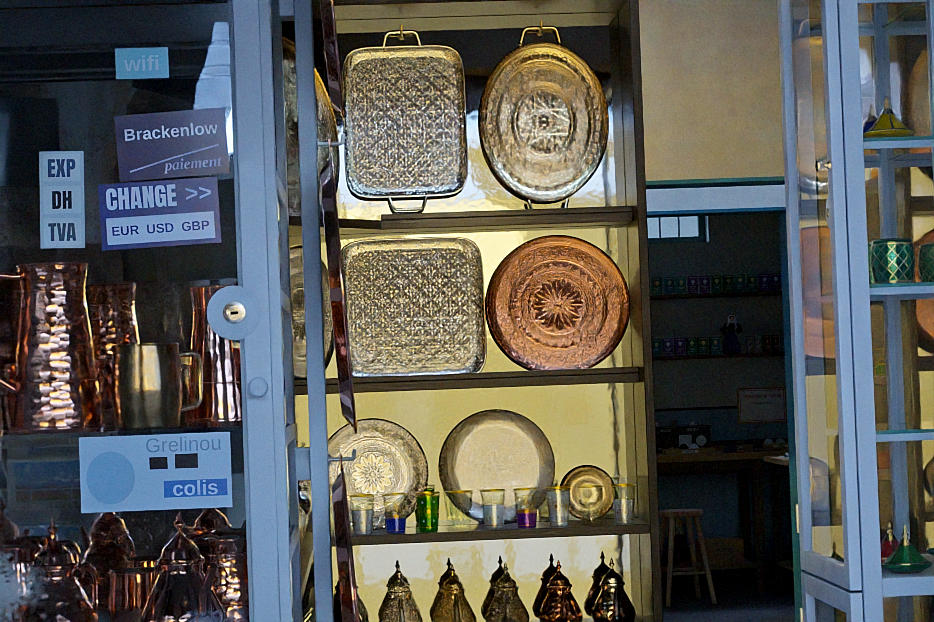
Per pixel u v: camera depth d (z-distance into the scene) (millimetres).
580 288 5090
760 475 13439
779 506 13290
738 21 8032
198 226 2478
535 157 5090
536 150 5092
